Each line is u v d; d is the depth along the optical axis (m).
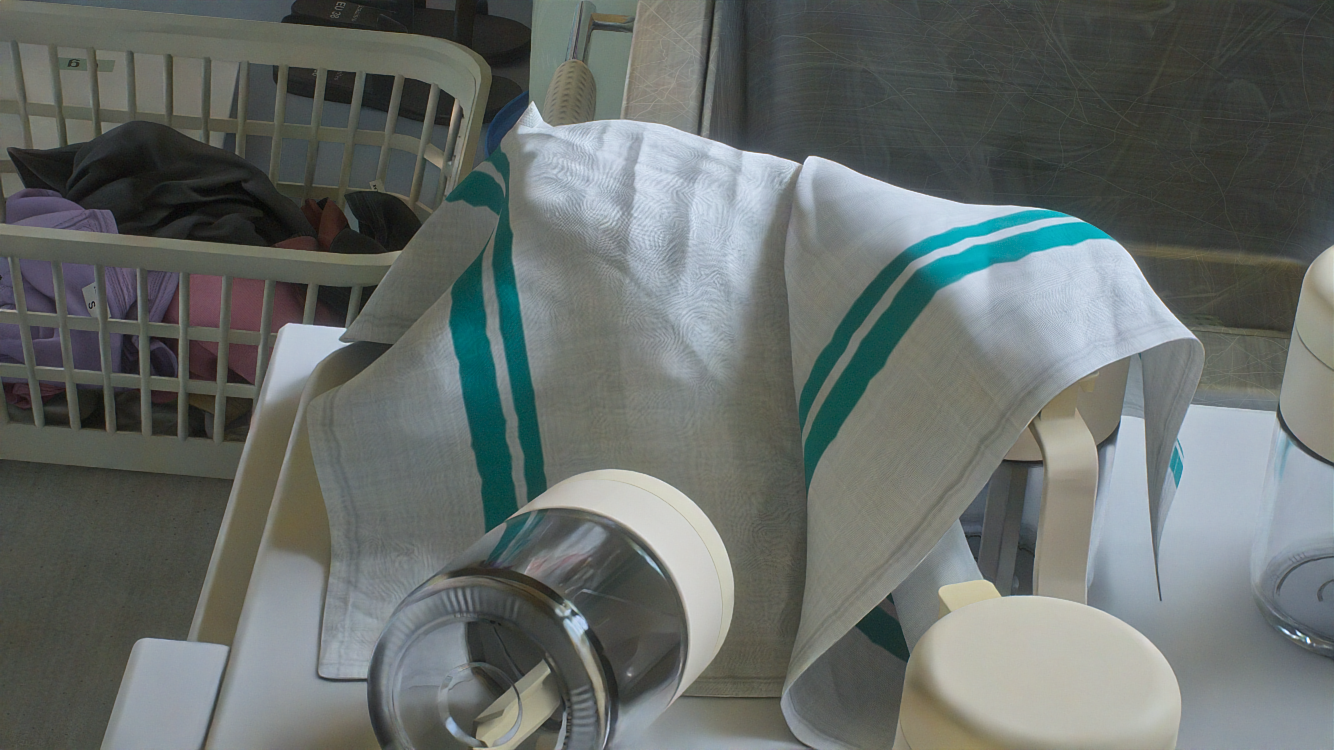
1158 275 1.854
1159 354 1.100
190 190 2.834
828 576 1.080
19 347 2.763
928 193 1.866
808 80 1.838
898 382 1.077
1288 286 1.853
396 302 1.204
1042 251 1.089
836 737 1.088
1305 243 1.863
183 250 2.630
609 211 1.098
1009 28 1.820
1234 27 1.813
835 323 1.097
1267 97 1.830
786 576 1.131
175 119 2.979
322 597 1.134
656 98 1.513
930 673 0.910
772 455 1.124
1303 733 1.108
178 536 2.735
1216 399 1.346
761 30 1.807
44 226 2.801
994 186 1.862
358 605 1.129
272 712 1.082
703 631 1.026
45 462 2.797
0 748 2.503
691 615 1.015
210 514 2.762
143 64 3.337
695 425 1.115
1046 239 1.095
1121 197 1.861
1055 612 0.935
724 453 1.118
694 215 1.104
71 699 2.555
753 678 1.111
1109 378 1.086
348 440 1.120
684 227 1.101
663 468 1.118
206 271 2.658
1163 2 1.809
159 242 2.632
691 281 1.103
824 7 1.820
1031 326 1.061
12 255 2.661
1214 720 1.110
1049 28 1.819
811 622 1.082
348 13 3.464
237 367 2.774
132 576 2.687
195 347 2.786
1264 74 1.824
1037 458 1.089
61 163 2.972
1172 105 1.835
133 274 2.777
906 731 0.917
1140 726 0.898
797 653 1.082
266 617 1.123
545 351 1.112
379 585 1.138
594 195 1.103
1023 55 1.827
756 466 1.122
